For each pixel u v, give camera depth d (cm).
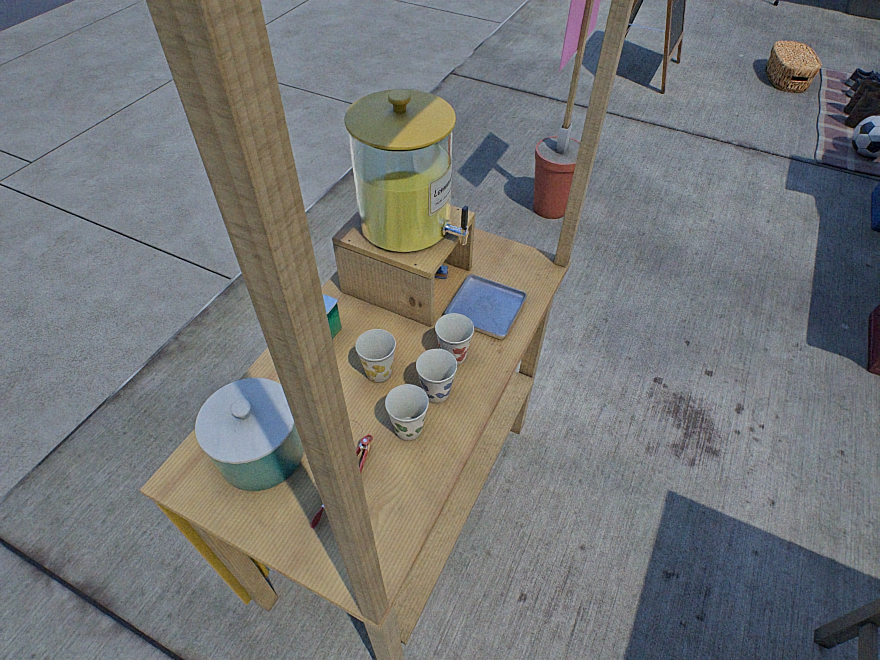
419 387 106.6
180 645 156.2
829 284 250.2
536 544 175.3
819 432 202.1
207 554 129.2
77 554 171.4
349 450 50.6
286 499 102.1
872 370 218.3
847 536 178.3
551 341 227.2
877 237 271.0
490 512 181.6
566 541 176.0
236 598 164.1
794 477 190.9
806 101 353.6
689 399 210.3
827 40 410.8
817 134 329.2
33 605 162.2
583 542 175.9
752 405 209.0
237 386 102.2
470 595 165.5
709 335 230.4
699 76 372.7
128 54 381.4
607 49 102.1
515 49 394.4
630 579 169.0
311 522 96.9
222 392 101.4
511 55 388.4
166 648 156.1
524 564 171.4
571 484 188.1
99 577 167.3
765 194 291.6
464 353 118.9
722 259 259.6
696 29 419.8
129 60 375.9
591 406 207.8
